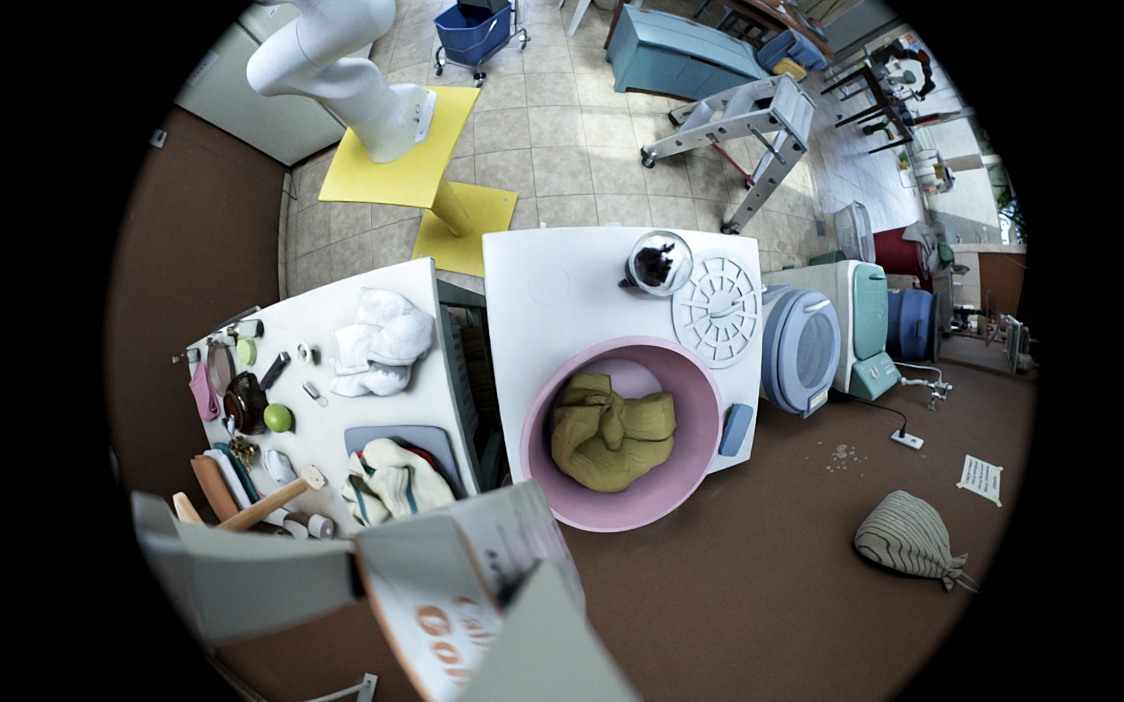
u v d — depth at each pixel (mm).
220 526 127
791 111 557
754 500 496
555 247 451
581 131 1167
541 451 433
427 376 419
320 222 1017
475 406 898
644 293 487
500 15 639
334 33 94
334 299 370
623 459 455
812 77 1255
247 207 622
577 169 1204
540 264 452
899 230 1118
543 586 52
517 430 492
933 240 790
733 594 293
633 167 1240
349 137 393
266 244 824
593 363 490
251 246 713
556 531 157
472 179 1138
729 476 610
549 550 117
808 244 1486
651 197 1280
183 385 331
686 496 422
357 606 277
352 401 402
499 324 458
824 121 1358
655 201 1286
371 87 235
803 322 599
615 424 441
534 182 1189
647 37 694
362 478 371
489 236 432
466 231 1126
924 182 1895
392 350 334
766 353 657
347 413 403
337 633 202
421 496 368
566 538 508
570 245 455
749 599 271
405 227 1124
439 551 52
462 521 58
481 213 1165
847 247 1443
